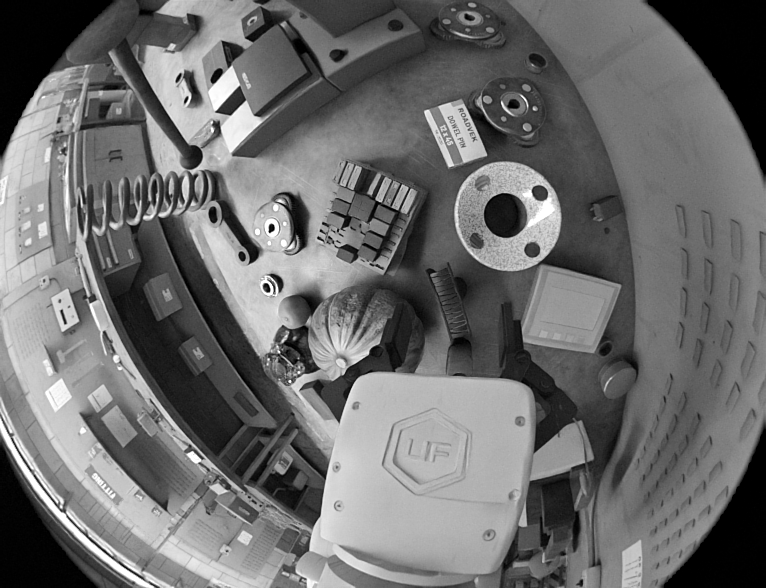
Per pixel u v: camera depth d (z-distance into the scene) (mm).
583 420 376
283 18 218
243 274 460
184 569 733
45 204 564
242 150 304
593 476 417
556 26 109
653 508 119
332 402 152
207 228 443
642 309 247
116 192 1106
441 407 110
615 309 284
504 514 67
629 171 178
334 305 322
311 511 2385
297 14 176
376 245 292
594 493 430
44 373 528
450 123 238
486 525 66
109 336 1101
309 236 386
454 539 65
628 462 277
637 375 280
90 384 948
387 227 280
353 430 115
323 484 2326
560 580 954
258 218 372
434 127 245
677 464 106
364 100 277
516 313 342
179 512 1138
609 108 146
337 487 95
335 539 76
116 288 1218
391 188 257
